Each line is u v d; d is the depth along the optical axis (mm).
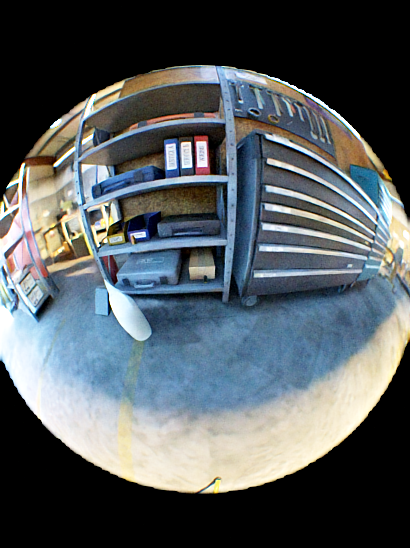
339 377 324
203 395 458
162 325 792
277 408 343
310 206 403
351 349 420
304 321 725
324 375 389
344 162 385
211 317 835
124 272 846
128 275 829
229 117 258
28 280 560
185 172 538
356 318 592
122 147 389
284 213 440
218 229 698
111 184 481
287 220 457
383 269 1202
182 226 689
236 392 457
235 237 789
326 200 365
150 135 352
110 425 243
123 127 400
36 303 669
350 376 276
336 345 504
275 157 299
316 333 627
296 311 804
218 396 450
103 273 753
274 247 510
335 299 824
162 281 841
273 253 557
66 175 1950
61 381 323
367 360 258
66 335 628
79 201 445
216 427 319
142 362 587
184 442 250
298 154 264
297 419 250
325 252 511
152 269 854
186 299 972
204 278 869
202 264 893
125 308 618
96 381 435
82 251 1776
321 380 373
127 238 739
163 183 476
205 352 646
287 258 572
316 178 296
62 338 595
